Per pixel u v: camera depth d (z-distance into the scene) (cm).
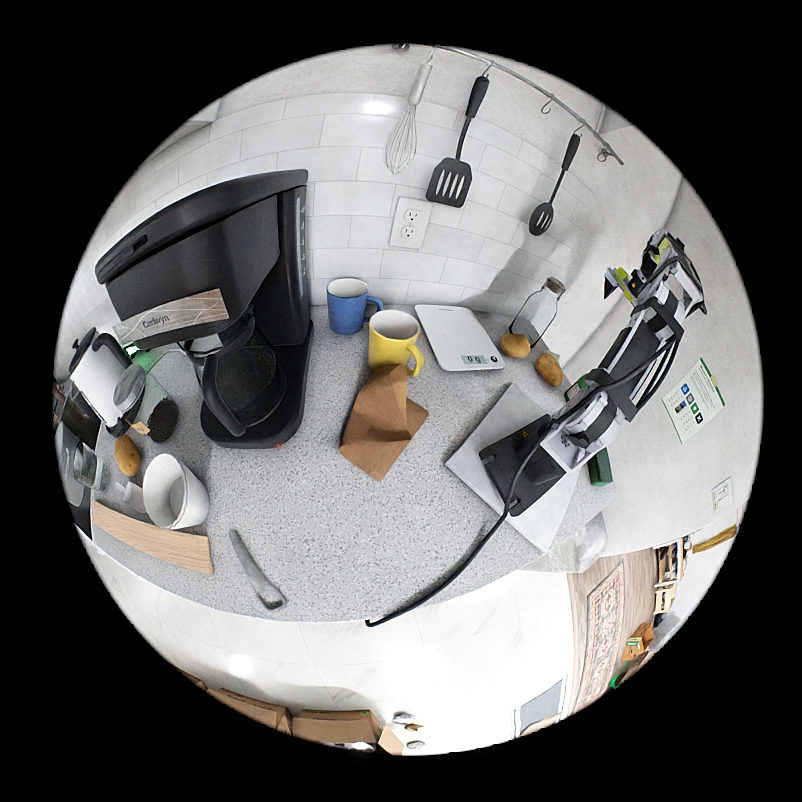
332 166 22.8
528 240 42.0
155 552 12.2
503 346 50.9
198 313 10.4
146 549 11.2
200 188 14.0
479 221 37.7
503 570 26.0
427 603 22.1
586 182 23.8
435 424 38.2
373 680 47.7
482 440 36.8
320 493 28.3
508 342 49.8
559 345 86.7
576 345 89.2
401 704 35.1
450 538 28.2
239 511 23.5
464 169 23.6
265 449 29.6
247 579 18.2
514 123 14.8
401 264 45.4
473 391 44.1
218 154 9.9
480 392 44.3
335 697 32.8
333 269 42.6
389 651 62.8
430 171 26.9
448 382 44.0
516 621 77.5
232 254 10.2
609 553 63.1
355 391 38.6
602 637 52.0
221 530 20.9
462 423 39.4
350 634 66.1
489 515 31.0
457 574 24.5
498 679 47.9
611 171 16.8
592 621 67.2
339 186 26.8
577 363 95.1
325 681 40.8
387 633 70.0
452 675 53.3
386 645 65.1
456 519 30.0
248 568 19.0
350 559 24.2
